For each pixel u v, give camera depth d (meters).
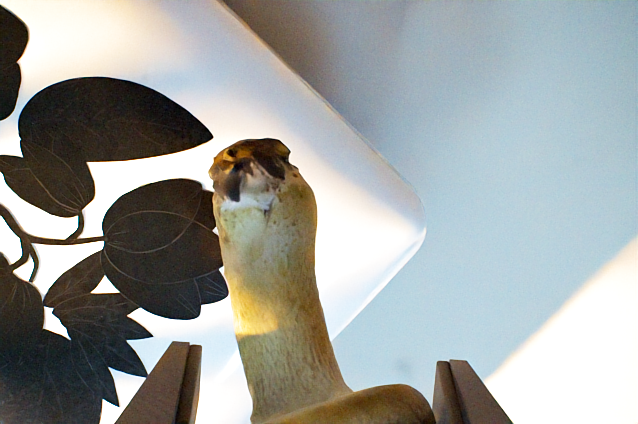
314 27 0.354
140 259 0.319
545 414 0.372
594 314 0.365
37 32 0.311
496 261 0.364
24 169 0.316
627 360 0.367
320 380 0.247
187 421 0.229
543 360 0.369
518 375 0.370
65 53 0.312
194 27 0.316
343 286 0.326
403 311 0.368
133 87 0.313
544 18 0.351
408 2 0.352
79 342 0.324
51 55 0.312
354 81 0.357
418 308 0.368
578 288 0.364
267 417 0.247
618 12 0.350
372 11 0.353
